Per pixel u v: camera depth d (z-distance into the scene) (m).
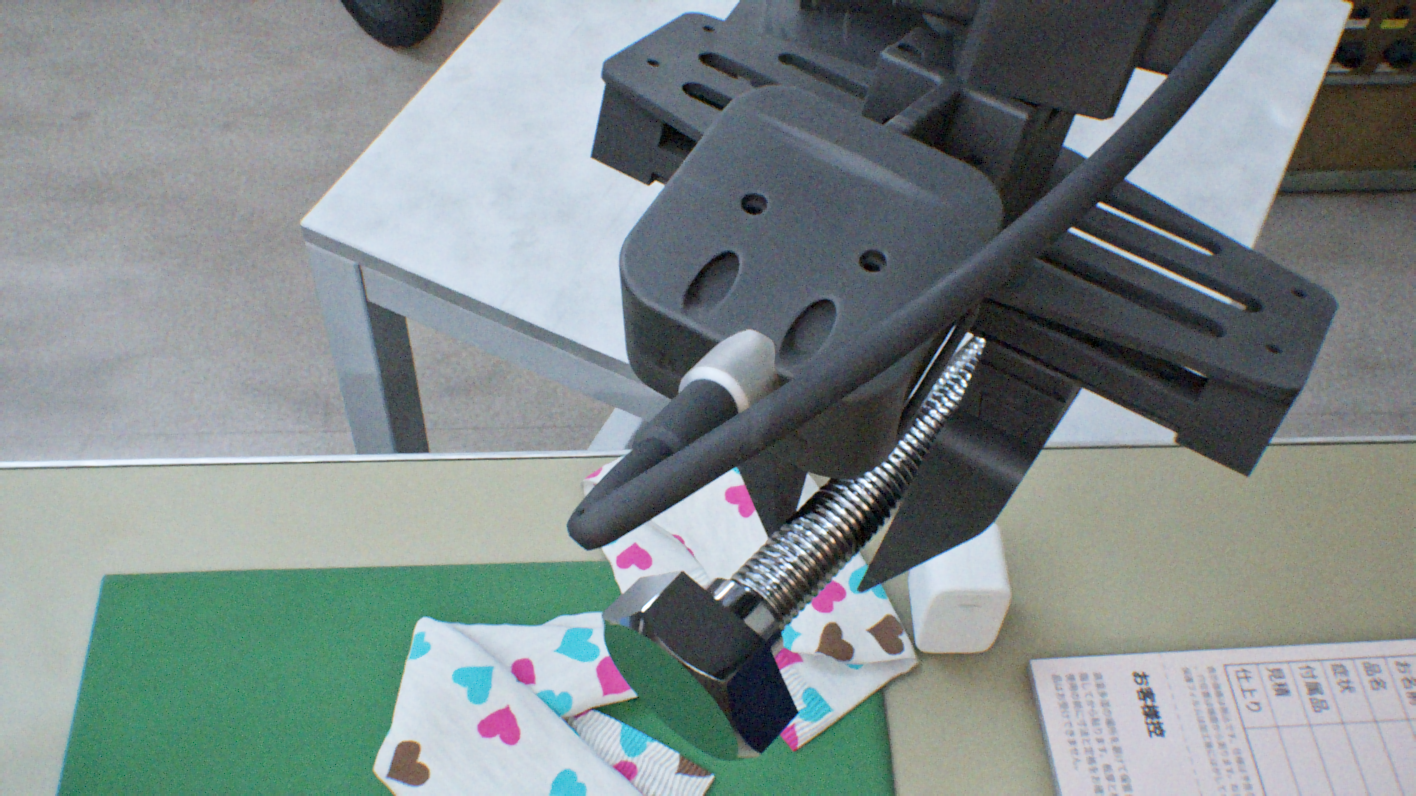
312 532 0.618
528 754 0.552
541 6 0.982
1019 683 0.590
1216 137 0.932
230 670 0.580
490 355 1.838
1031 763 0.571
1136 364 0.305
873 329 0.199
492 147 0.908
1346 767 0.569
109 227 1.935
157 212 1.953
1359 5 1.769
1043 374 0.311
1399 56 1.810
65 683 0.577
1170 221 0.322
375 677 0.580
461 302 0.851
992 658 0.596
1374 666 0.593
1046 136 0.290
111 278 1.887
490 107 0.927
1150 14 0.257
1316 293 0.312
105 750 0.560
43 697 0.574
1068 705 0.579
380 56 2.134
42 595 0.598
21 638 0.587
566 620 0.594
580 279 0.851
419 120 0.918
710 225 0.232
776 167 0.237
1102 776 0.563
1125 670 0.588
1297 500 0.643
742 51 0.339
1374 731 0.577
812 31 0.852
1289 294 0.309
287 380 1.807
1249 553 0.627
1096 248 0.307
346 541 0.616
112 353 1.821
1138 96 0.951
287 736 0.565
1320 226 2.005
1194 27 0.262
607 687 0.568
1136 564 0.623
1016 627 0.604
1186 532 0.632
